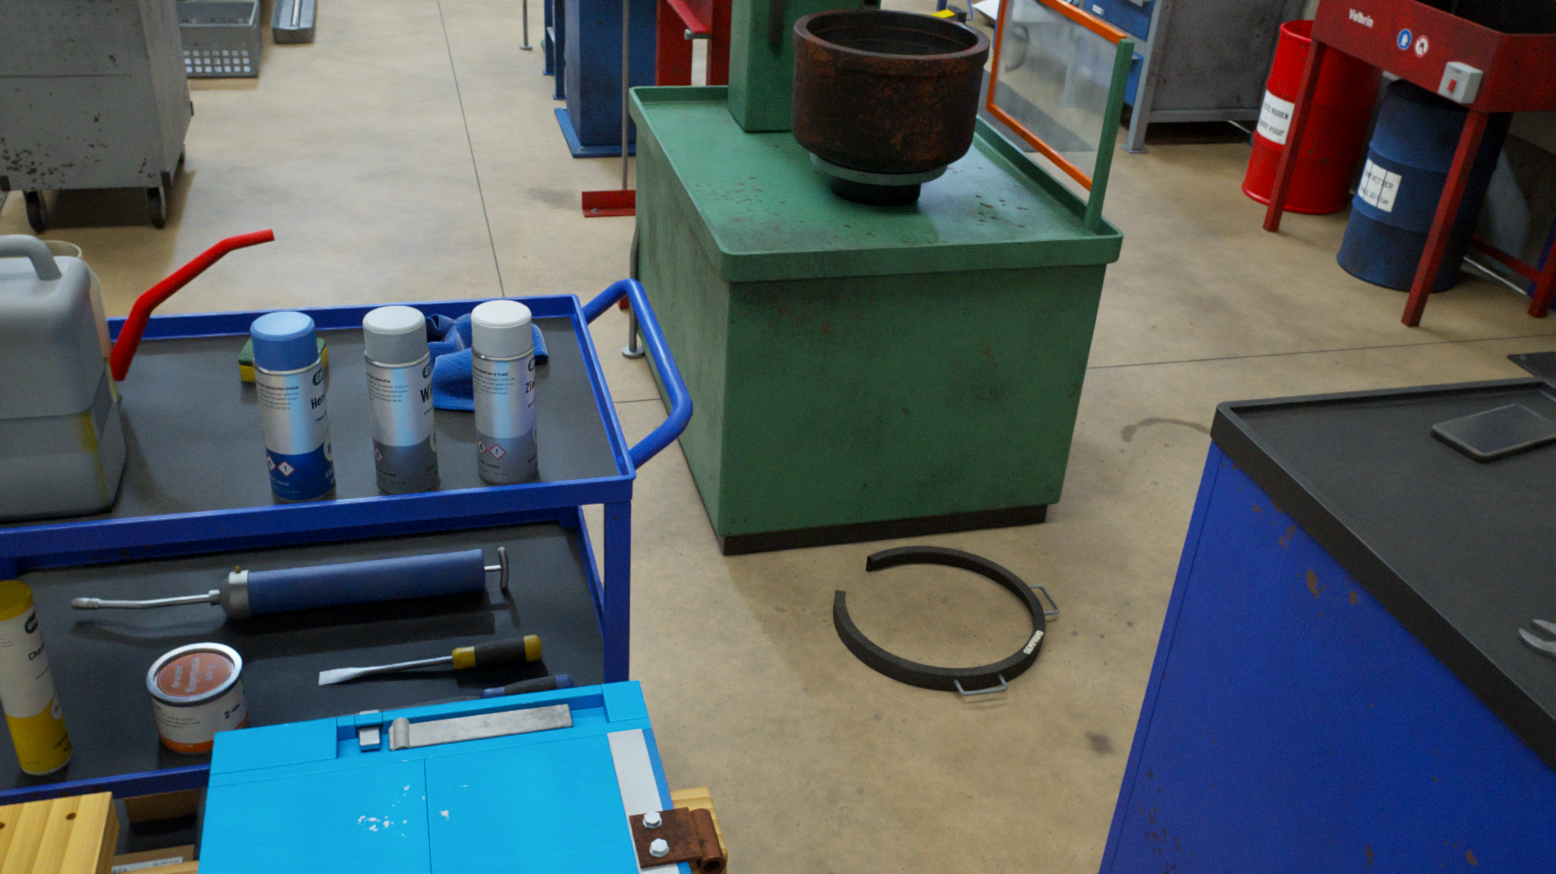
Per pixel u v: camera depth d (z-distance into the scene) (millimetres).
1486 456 1514
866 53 2667
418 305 1838
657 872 1193
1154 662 1761
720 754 2419
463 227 4427
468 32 6505
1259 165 5096
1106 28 2637
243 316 1783
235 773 1263
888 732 2496
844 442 2845
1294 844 1499
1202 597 1639
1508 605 1285
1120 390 3730
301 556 1945
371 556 1955
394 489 1486
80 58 3911
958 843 2274
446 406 1650
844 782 2379
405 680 1733
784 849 2239
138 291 3870
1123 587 2935
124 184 4120
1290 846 1507
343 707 1684
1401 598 1294
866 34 3005
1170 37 5402
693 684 2575
